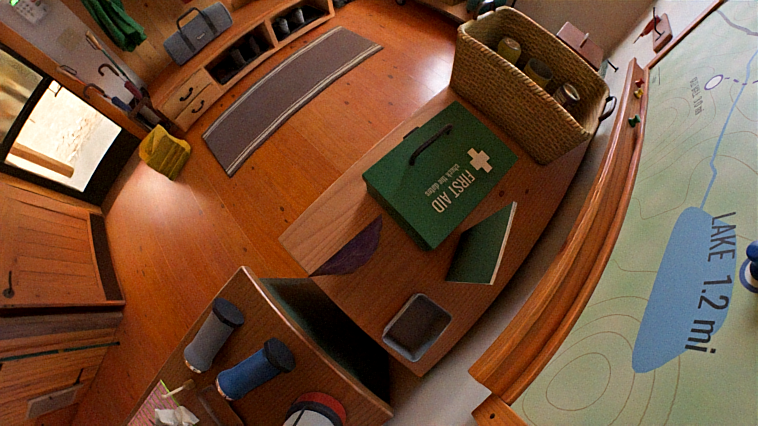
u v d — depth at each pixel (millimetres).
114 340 1101
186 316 1216
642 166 262
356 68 1628
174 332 1181
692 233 115
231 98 1590
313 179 1428
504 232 288
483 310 484
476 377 222
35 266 488
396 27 1756
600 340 166
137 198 1405
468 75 514
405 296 492
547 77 522
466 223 526
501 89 471
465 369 381
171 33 1015
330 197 538
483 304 487
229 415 347
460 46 452
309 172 1438
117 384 991
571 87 481
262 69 1653
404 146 468
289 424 265
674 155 184
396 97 1562
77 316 723
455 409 293
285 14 1693
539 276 425
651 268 154
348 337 657
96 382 949
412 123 580
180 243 1329
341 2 1786
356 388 385
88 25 465
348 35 1715
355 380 409
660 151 223
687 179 146
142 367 1077
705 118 131
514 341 229
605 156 308
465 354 431
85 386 869
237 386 323
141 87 1089
